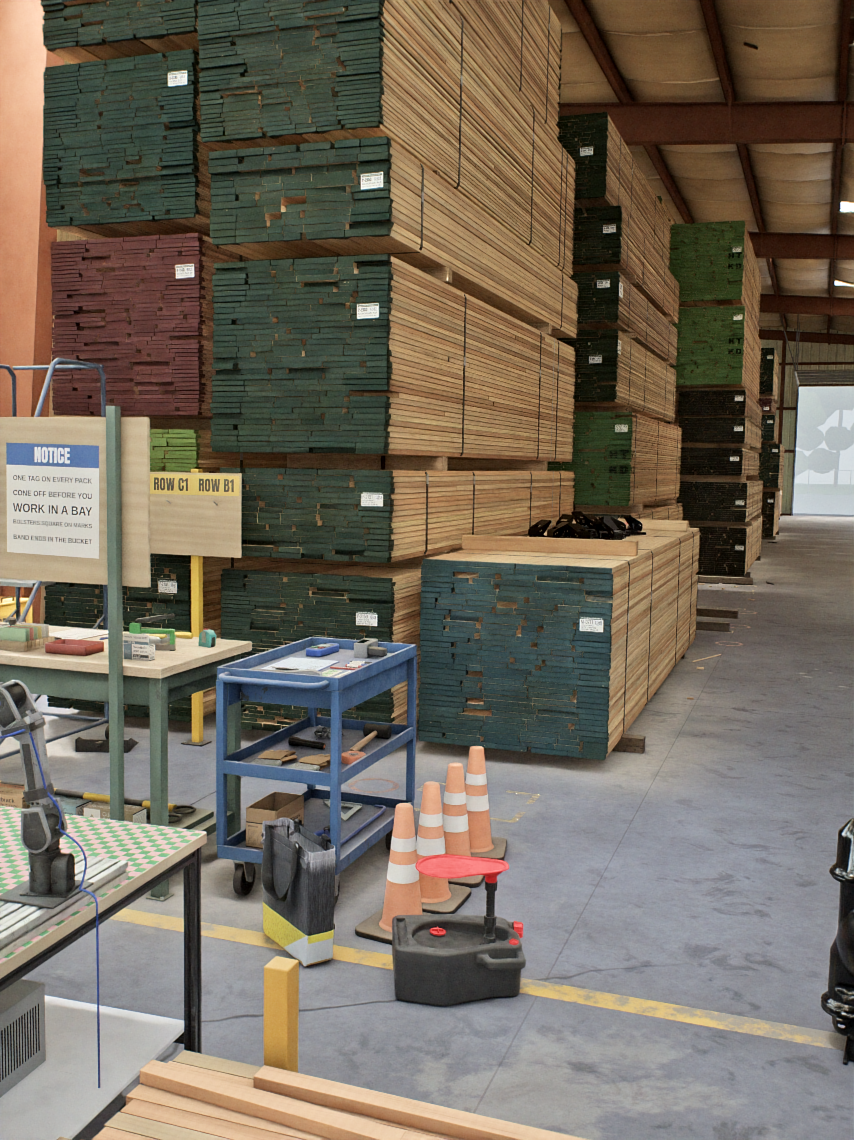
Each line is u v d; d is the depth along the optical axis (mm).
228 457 6961
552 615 6040
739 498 16707
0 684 2262
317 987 3525
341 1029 3265
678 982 3603
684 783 5893
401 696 6390
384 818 4681
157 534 6492
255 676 4076
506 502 8333
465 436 7373
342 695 4078
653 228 13849
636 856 4769
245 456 7751
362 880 4438
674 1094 2956
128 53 6750
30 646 4411
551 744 6088
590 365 11161
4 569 4276
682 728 7147
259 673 4069
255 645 6466
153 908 4124
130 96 6581
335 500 6166
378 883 4409
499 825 5149
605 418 11244
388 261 5978
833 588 15970
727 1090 2980
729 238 16448
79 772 5899
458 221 6945
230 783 4707
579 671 6004
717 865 4677
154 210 6594
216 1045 3163
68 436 4126
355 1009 3387
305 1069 3046
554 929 4000
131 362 6783
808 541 26741
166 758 4185
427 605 6265
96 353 6839
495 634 6154
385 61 5860
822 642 10872
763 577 17443
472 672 6340
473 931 3629
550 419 9620
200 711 6533
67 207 6804
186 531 6425
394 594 6201
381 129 5890
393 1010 3385
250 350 6254
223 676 4030
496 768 6121
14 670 4366
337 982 3561
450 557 6403
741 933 3994
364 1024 3297
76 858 2476
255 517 6339
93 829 2794
